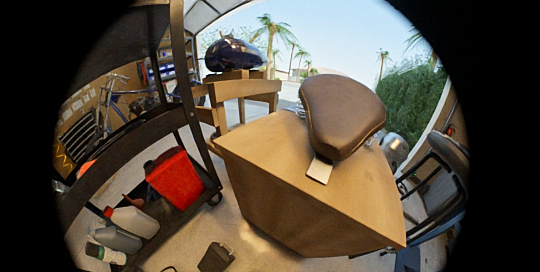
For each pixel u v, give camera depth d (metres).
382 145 0.627
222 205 0.567
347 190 0.125
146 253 0.209
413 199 0.466
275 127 0.249
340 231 0.139
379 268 0.229
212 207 0.554
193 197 0.398
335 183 0.134
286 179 0.139
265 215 0.302
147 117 0.333
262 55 0.373
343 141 0.121
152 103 0.952
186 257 0.345
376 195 0.114
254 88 0.387
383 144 0.608
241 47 0.272
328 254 0.220
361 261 0.300
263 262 0.372
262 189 0.214
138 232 0.214
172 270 0.278
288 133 0.230
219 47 0.249
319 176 0.135
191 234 0.432
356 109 0.146
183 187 0.338
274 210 0.241
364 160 0.176
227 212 0.540
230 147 0.187
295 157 0.171
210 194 0.443
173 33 0.071
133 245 0.190
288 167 0.155
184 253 0.356
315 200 0.123
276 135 0.221
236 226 0.490
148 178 0.223
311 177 0.139
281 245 0.427
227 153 0.193
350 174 0.147
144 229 0.240
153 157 0.859
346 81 0.179
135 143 0.140
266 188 0.202
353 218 0.096
